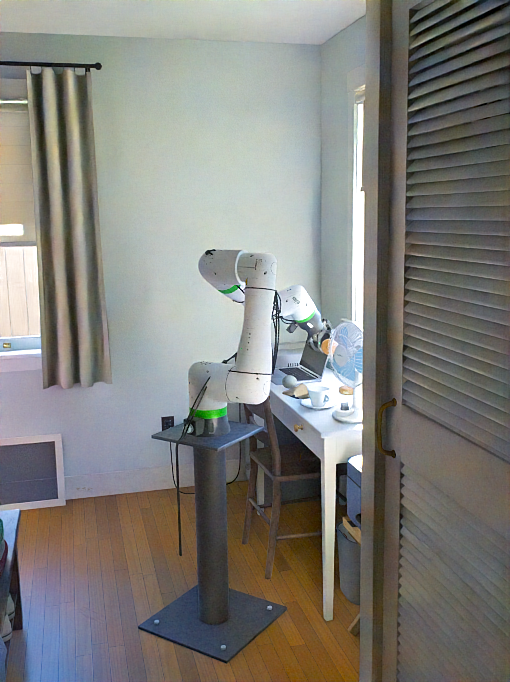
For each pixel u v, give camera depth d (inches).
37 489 153.64
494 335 52.04
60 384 149.01
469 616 58.19
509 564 51.98
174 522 143.22
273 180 155.66
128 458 157.99
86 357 145.59
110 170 147.11
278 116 153.65
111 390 154.60
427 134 61.18
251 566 124.88
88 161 143.66
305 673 95.69
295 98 153.90
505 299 51.12
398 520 69.64
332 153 150.64
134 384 155.61
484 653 56.51
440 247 59.96
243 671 96.33
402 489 68.85
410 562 67.87
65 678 95.50
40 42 140.02
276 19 132.70
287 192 156.85
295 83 153.37
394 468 69.82
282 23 135.59
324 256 159.10
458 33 54.90
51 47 140.64
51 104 136.41
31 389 150.48
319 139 156.64
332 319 156.54
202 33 142.09
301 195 157.72
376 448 71.37
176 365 157.17
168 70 146.65
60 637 104.81
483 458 54.27
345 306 148.61
